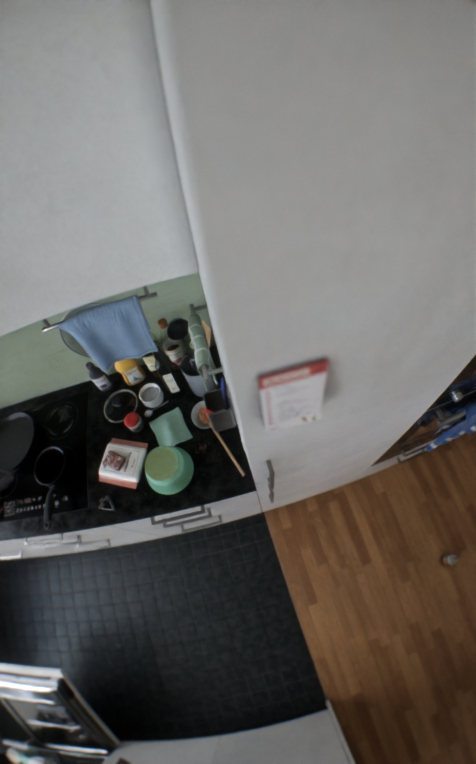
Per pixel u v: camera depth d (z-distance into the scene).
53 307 0.498
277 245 0.236
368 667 1.107
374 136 0.167
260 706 1.007
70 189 0.340
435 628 1.186
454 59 0.112
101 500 0.859
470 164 0.195
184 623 1.290
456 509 1.588
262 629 1.276
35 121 0.235
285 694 1.048
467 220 0.256
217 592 1.400
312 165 0.181
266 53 0.108
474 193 0.225
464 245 0.289
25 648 1.063
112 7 0.150
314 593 1.384
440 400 0.812
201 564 1.492
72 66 0.198
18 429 0.990
